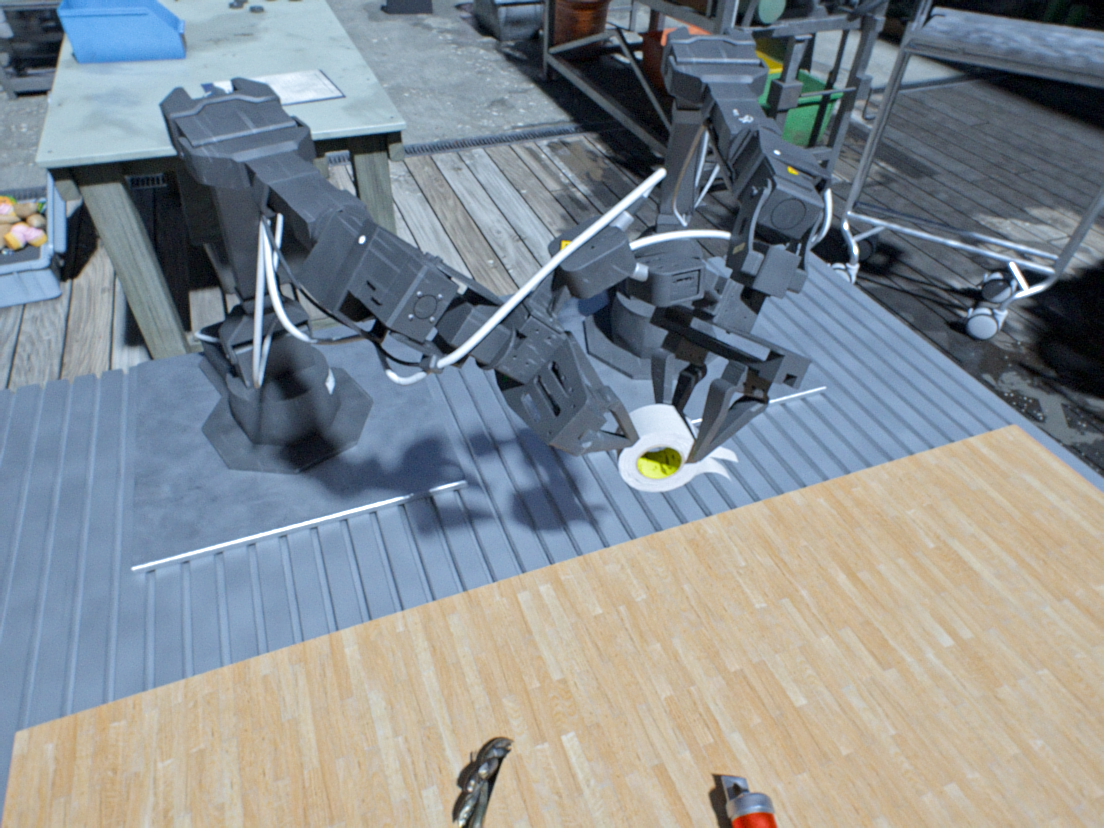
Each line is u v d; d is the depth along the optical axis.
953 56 2.315
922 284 2.924
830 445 0.983
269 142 0.592
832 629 0.772
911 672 0.739
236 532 0.829
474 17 5.612
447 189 3.426
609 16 5.745
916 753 0.679
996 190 3.587
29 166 3.443
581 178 3.561
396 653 0.735
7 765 0.650
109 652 0.738
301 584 0.794
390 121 1.779
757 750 0.675
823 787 0.654
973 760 0.676
